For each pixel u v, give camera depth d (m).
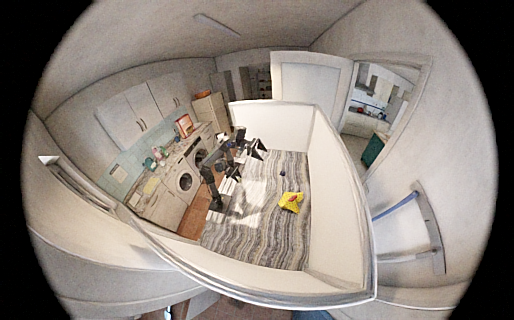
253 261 0.668
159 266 0.244
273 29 0.933
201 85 2.322
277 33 1.094
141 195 1.086
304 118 1.026
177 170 1.609
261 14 0.520
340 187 0.452
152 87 0.953
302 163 1.242
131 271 0.125
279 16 0.556
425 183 0.165
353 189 0.312
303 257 0.646
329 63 0.653
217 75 2.471
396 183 0.342
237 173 0.826
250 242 0.767
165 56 0.948
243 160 1.311
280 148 1.408
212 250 0.728
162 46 0.615
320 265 0.434
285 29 0.913
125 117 0.727
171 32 0.436
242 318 0.716
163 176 1.285
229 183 1.105
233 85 3.130
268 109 1.042
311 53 0.634
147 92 0.910
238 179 0.846
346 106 0.946
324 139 0.723
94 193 0.407
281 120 1.109
